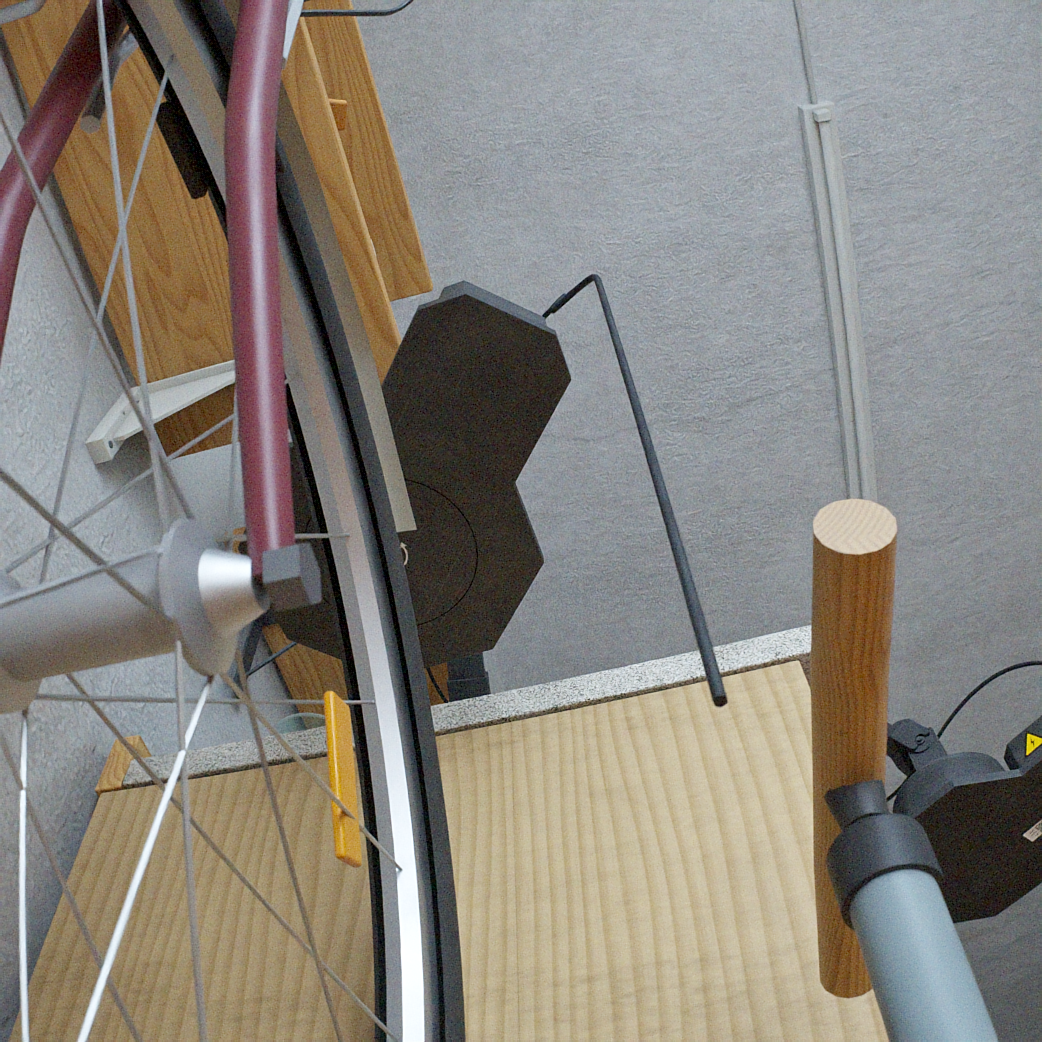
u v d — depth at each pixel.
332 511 0.555
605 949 0.585
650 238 2.603
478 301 0.660
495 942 0.609
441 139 2.478
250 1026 0.591
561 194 2.549
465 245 2.611
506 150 2.492
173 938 0.667
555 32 2.352
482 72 2.399
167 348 1.071
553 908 0.621
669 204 2.559
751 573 3.085
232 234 0.318
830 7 2.315
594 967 0.576
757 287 2.667
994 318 2.701
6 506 0.816
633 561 3.064
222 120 0.465
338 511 0.553
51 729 0.810
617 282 2.660
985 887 0.946
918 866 0.326
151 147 0.968
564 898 0.626
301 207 0.520
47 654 0.267
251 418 0.286
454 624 0.780
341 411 0.557
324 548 0.588
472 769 0.748
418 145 2.485
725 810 0.654
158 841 0.756
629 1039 0.528
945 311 2.695
